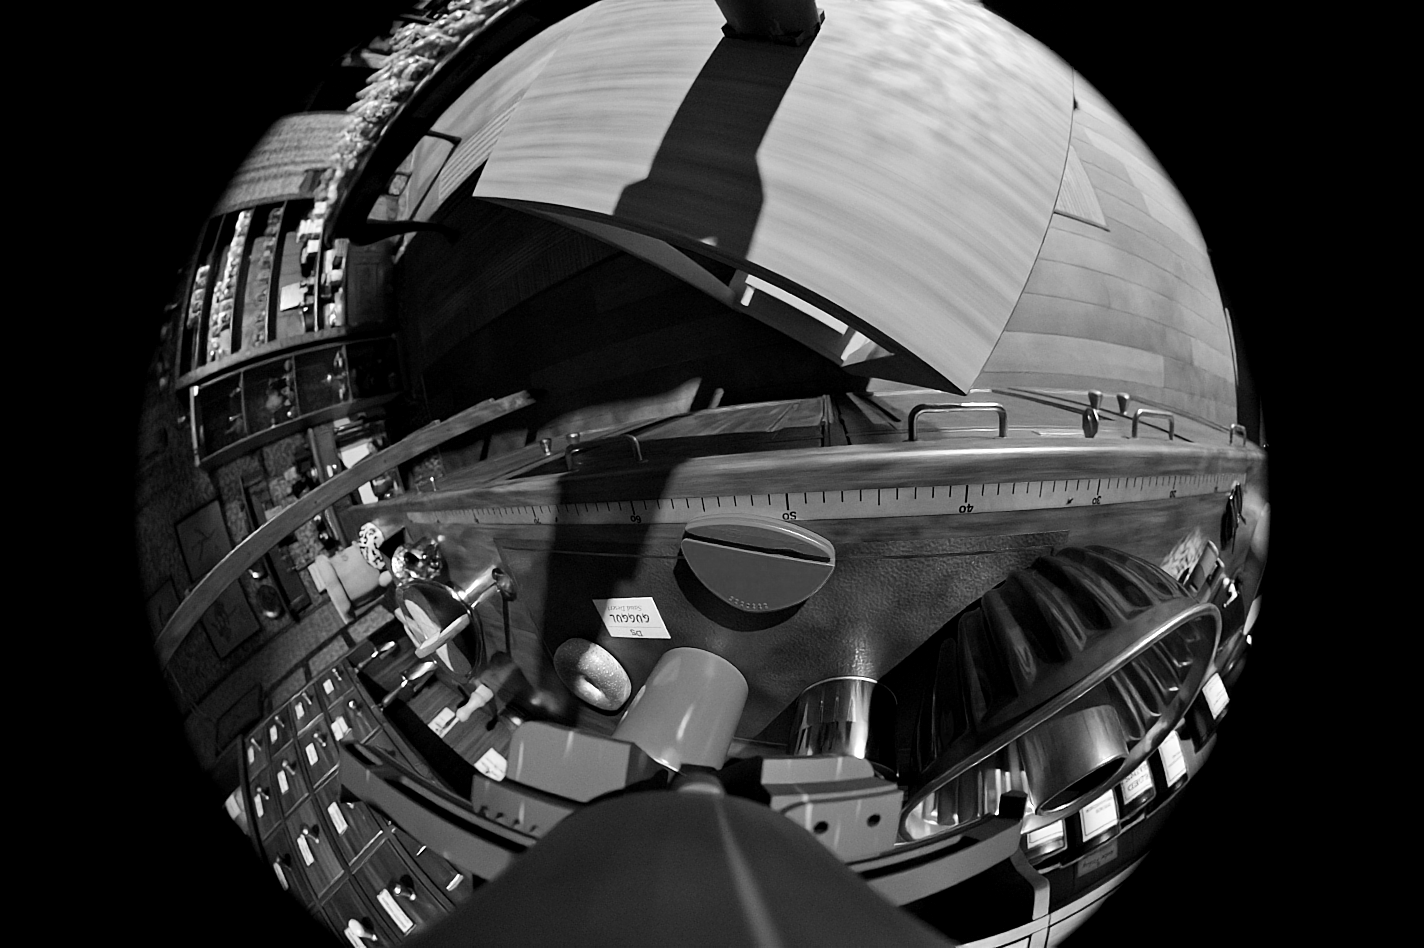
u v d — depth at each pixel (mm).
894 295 131
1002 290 106
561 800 53
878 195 112
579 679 300
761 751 282
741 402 1059
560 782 57
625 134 133
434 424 875
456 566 359
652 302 1029
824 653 212
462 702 647
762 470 183
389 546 446
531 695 425
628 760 61
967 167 83
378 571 528
